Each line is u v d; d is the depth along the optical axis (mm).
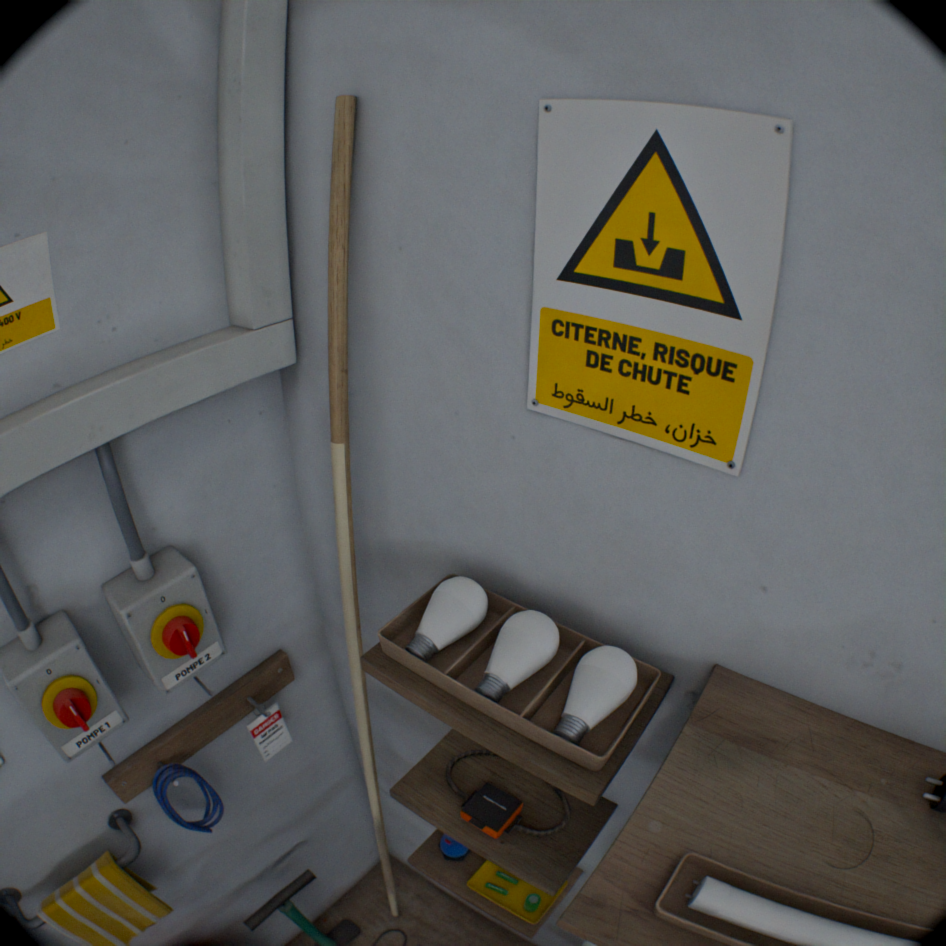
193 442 662
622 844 354
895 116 229
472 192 456
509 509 593
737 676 494
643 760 635
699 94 307
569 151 384
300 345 690
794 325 348
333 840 1262
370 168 506
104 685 552
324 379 688
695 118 316
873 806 342
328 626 980
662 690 533
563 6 321
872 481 353
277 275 616
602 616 577
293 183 577
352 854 1375
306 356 692
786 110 277
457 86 411
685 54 295
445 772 759
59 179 390
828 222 299
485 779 750
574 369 473
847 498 372
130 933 604
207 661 689
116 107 401
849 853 309
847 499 372
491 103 403
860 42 213
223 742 851
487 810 672
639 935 285
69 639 507
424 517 681
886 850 300
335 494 671
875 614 386
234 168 524
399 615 586
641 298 409
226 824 903
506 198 440
